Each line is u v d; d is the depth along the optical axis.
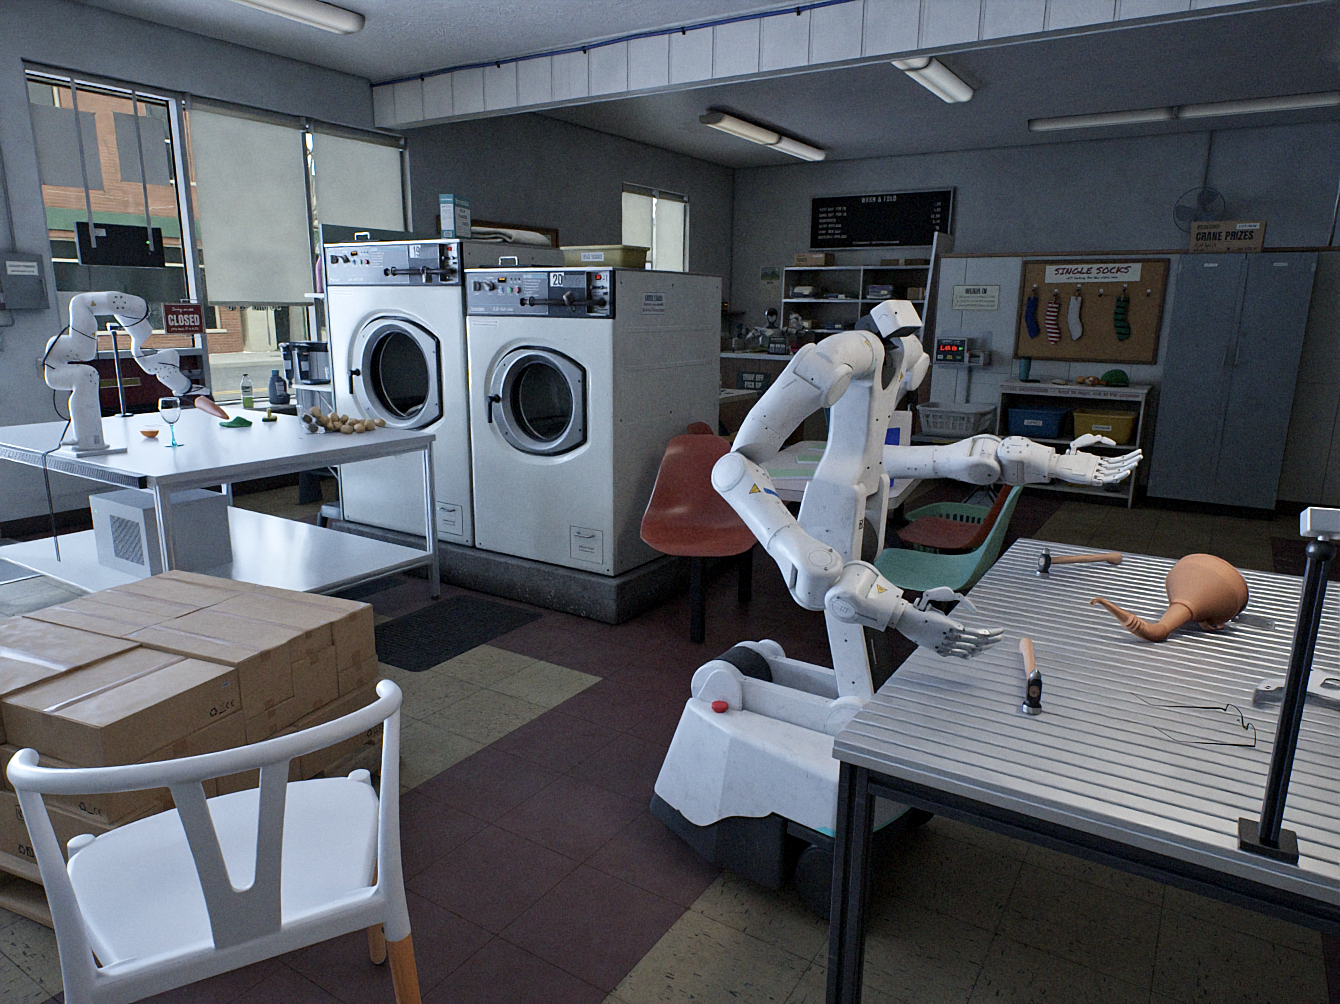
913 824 2.310
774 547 1.636
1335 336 5.636
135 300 3.392
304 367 5.596
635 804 2.428
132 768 1.133
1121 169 9.074
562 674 3.272
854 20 4.689
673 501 3.664
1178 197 8.855
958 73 6.641
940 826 2.341
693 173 10.588
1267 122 8.248
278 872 1.255
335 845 1.504
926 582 2.980
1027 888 2.095
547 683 3.193
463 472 4.163
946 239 7.053
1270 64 6.304
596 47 5.547
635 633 3.687
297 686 2.280
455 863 2.165
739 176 11.354
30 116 4.920
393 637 3.596
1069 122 8.060
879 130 8.828
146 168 5.541
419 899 2.033
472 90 6.162
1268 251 5.732
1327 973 1.837
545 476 3.891
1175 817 1.131
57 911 1.162
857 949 1.390
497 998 1.746
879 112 8.008
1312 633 1.003
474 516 4.217
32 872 1.925
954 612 1.883
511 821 2.342
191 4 5.001
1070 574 2.159
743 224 11.447
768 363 7.820
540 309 3.734
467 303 3.954
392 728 1.420
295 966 1.824
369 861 1.469
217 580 2.713
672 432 4.042
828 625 2.039
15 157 4.824
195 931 1.298
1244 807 1.157
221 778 2.053
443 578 4.303
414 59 6.088
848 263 10.796
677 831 2.190
